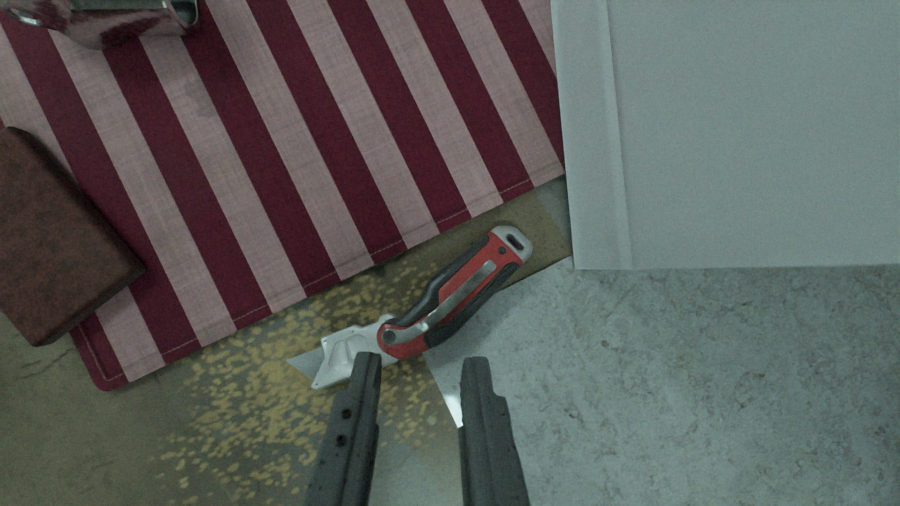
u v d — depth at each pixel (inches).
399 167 8.73
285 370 8.57
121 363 8.16
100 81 8.35
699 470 9.07
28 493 8.12
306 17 8.71
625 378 9.03
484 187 8.85
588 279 9.06
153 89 8.42
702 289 9.24
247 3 8.63
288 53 8.65
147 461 8.30
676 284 9.20
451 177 8.80
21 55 8.26
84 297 7.71
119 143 8.33
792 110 3.57
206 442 8.40
